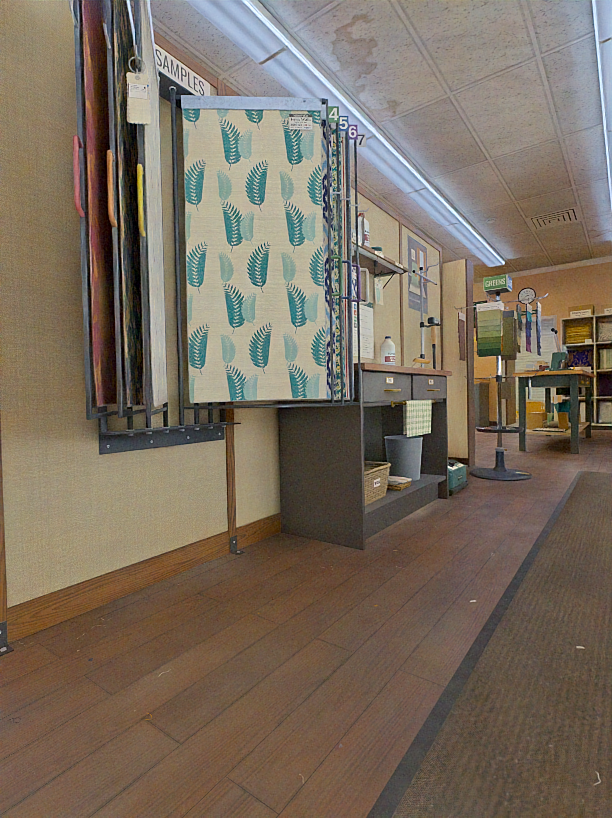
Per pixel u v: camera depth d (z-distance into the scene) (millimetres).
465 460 4154
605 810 705
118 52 1025
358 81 3250
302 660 1131
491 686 1008
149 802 741
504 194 5158
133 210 1215
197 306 1617
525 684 1013
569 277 8037
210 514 1840
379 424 3048
